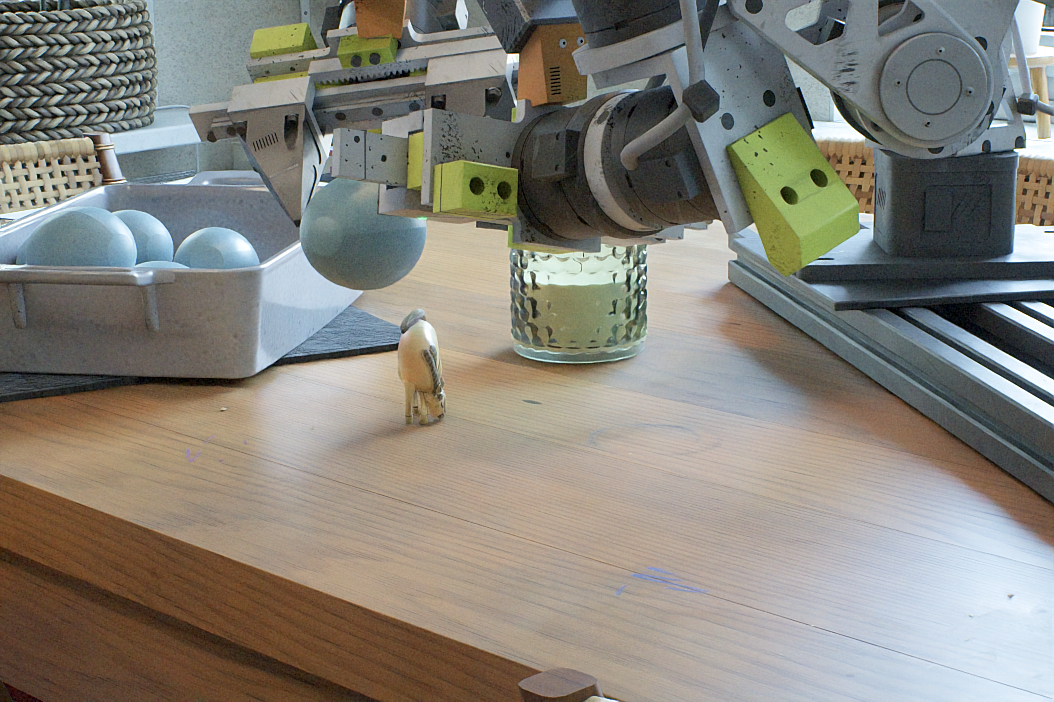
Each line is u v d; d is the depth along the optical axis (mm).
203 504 1096
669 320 1503
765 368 1361
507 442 1201
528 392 1311
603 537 1034
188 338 1321
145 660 1108
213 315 1313
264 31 1141
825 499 1088
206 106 1132
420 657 922
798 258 830
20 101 3109
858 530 1038
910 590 954
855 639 897
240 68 3638
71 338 1336
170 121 3364
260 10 3652
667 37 823
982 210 1409
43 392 1315
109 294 1320
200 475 1147
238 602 1014
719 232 1840
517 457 1172
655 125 851
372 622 942
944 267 1394
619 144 868
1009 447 1119
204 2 3563
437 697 918
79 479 1143
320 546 1027
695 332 1465
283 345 1379
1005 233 1414
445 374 1359
